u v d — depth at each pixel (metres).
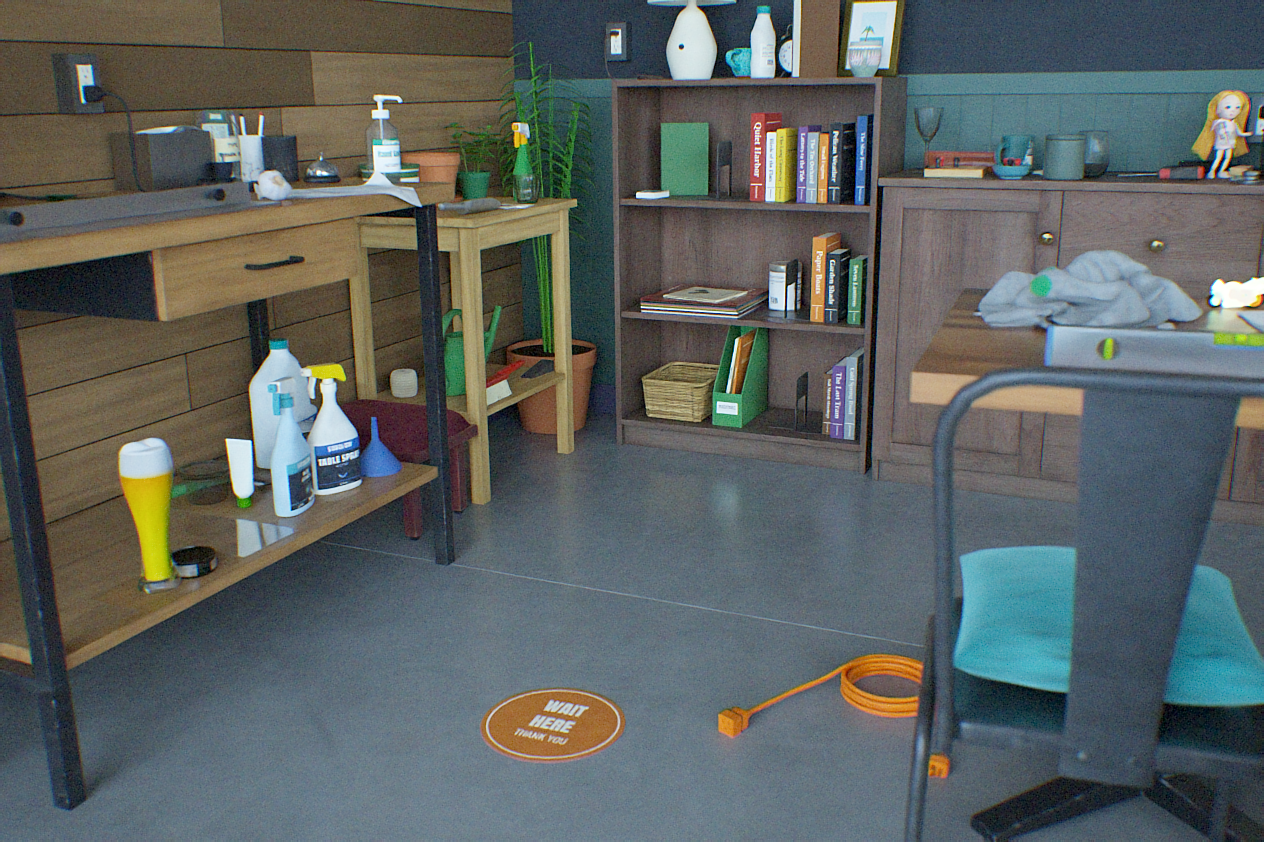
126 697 2.284
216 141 2.691
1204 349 1.499
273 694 2.289
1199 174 3.017
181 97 2.732
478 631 2.544
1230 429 1.053
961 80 3.468
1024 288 1.926
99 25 2.510
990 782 1.974
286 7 3.016
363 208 2.408
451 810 1.915
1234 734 1.257
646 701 2.247
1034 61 3.385
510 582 2.794
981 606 1.382
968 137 3.507
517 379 3.627
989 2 3.396
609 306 4.123
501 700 2.256
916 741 1.322
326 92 3.186
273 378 2.767
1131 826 1.854
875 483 3.455
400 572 2.859
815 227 3.741
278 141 2.732
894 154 3.469
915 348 3.319
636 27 3.840
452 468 3.208
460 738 2.126
